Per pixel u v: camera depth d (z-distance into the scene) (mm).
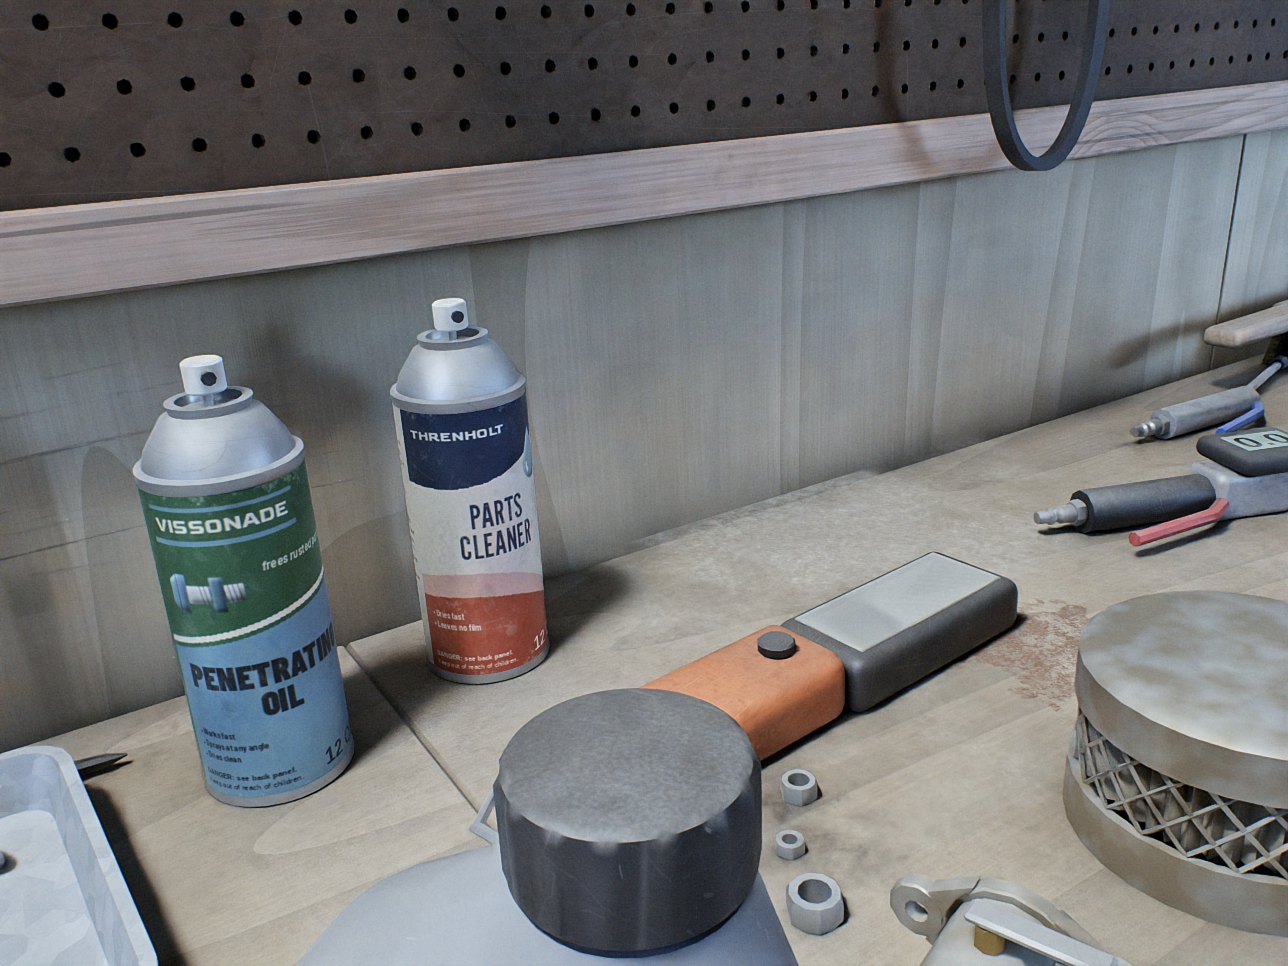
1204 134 875
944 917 313
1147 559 659
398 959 153
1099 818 419
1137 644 426
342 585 612
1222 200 969
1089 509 686
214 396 456
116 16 457
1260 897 381
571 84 575
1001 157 757
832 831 445
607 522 701
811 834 444
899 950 386
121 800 487
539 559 568
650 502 715
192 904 424
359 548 612
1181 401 932
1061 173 844
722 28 615
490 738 517
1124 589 625
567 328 645
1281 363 972
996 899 300
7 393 497
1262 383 936
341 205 522
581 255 636
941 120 718
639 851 125
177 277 492
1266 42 895
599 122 590
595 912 129
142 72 467
